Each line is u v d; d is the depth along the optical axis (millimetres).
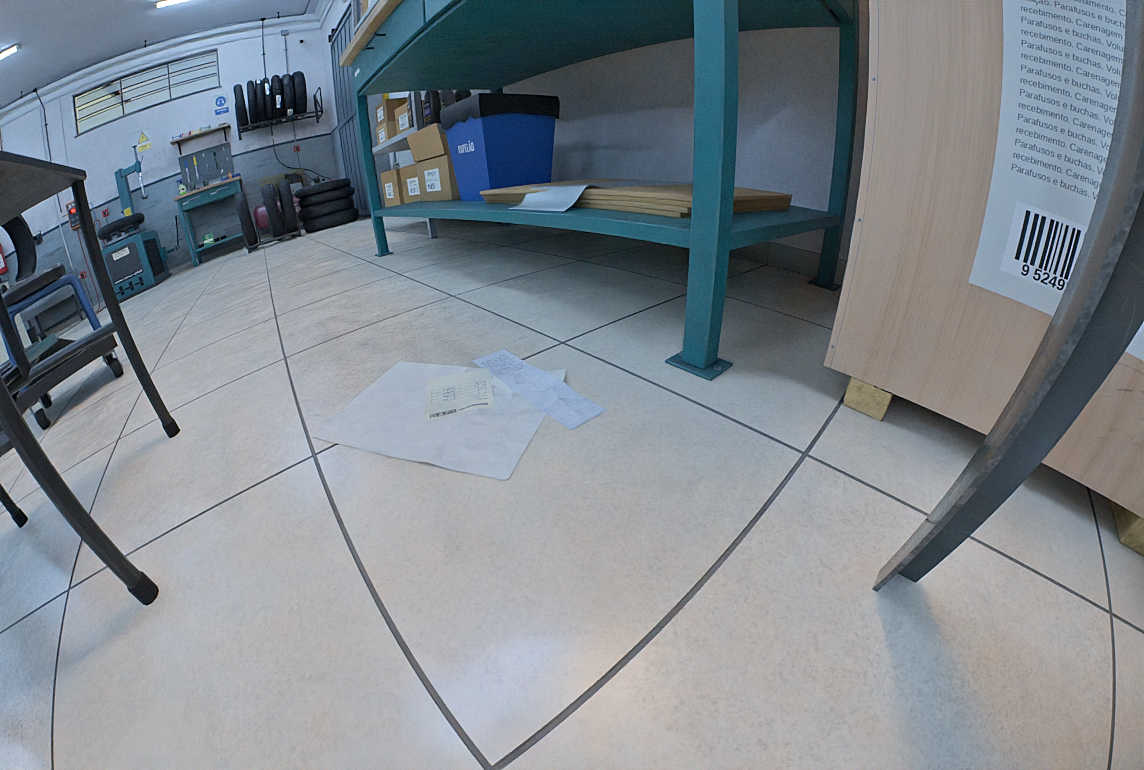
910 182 308
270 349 718
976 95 211
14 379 204
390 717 194
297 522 332
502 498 369
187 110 2516
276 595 260
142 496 334
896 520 314
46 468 132
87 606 185
